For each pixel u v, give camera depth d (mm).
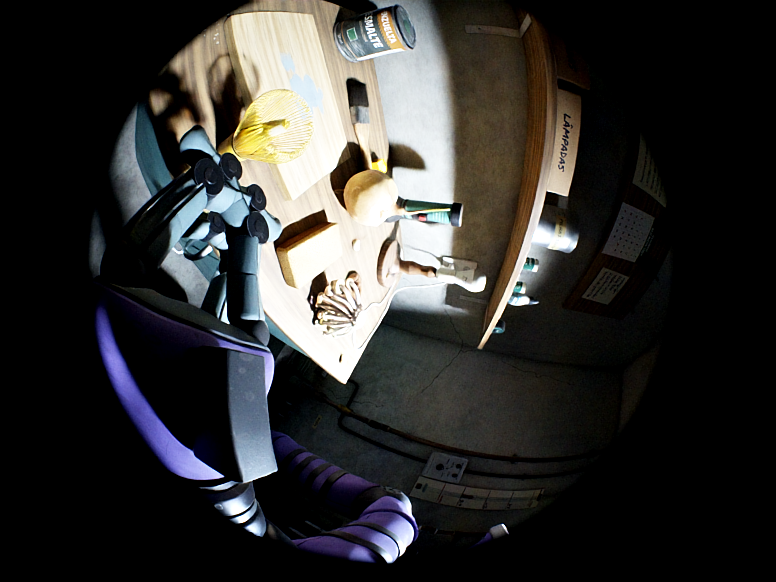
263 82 140
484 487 460
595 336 549
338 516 430
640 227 227
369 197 292
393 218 487
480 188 462
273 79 149
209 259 341
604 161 232
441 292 807
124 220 328
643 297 308
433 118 388
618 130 154
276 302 266
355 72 285
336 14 169
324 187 312
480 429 691
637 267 283
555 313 599
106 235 242
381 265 541
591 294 447
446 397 854
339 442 750
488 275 642
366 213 307
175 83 61
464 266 652
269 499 211
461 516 364
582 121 212
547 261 494
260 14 71
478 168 429
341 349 456
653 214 172
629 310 366
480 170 430
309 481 206
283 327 284
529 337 757
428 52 270
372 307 574
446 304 846
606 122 168
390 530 78
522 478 417
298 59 161
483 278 481
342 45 214
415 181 531
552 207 331
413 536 81
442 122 386
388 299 679
